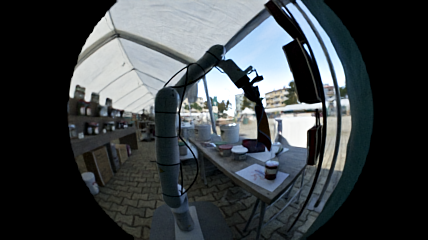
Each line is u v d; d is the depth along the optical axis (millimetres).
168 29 1068
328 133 2711
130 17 698
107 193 424
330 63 325
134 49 1657
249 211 655
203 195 955
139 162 1593
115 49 1379
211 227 330
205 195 957
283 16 304
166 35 1214
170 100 303
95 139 598
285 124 1429
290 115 9974
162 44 1460
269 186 347
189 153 2037
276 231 332
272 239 262
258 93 414
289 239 195
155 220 297
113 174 838
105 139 843
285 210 537
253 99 450
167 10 714
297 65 342
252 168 549
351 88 123
